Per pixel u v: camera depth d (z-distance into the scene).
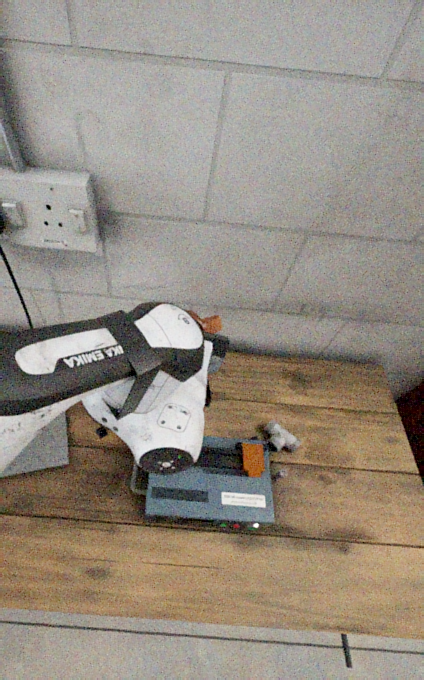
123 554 0.592
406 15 0.341
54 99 0.424
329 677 1.189
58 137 0.462
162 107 0.424
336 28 0.352
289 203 0.522
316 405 0.783
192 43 0.370
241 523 0.592
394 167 0.466
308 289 0.676
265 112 0.421
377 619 0.564
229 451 0.613
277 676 1.182
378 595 0.583
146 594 0.563
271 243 0.588
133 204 0.541
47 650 1.181
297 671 1.193
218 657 1.200
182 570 0.585
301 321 0.763
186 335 0.309
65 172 0.497
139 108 0.426
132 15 0.354
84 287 0.715
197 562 0.593
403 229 0.547
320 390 0.806
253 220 0.552
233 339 0.840
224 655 1.204
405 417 1.009
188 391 0.420
